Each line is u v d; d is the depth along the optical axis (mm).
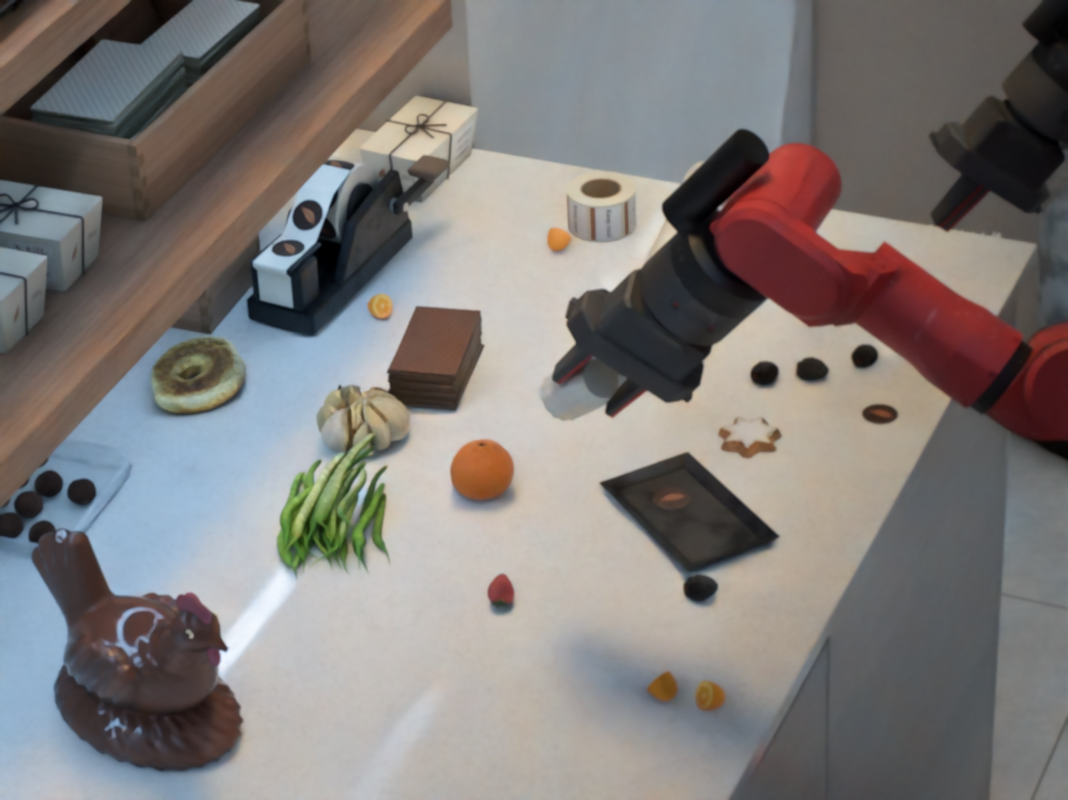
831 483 2802
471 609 2690
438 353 2964
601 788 2478
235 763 2543
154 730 2538
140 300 2602
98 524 2845
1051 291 4232
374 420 2883
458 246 3209
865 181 4599
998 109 2797
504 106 3443
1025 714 3894
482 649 2642
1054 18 2746
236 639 2682
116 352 2552
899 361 2959
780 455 2845
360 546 2754
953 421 2988
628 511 2776
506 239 3213
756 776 2572
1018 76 2781
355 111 2891
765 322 3037
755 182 2368
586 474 2846
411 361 2956
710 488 2804
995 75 4405
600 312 2485
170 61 2779
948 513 3044
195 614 2470
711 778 2477
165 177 2729
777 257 2329
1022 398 2319
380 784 2505
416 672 2623
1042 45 2770
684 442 2876
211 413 2985
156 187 2718
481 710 2573
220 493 2870
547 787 2485
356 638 2669
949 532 3064
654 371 2481
